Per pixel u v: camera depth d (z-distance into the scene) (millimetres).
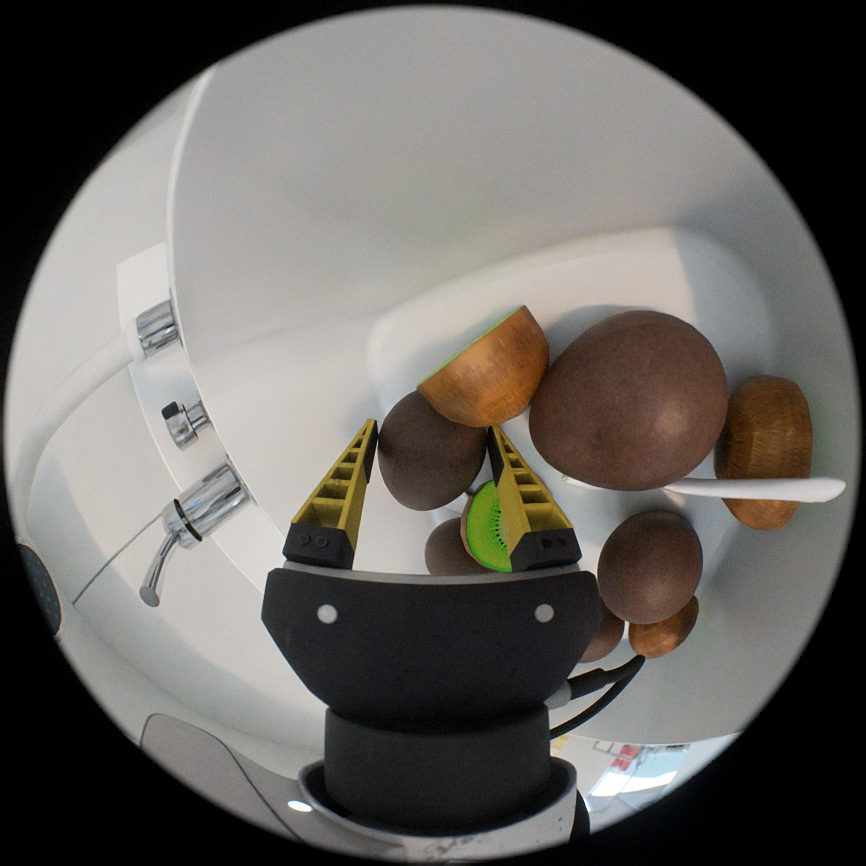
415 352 161
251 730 134
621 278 72
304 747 182
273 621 52
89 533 72
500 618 59
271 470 155
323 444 178
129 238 74
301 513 85
